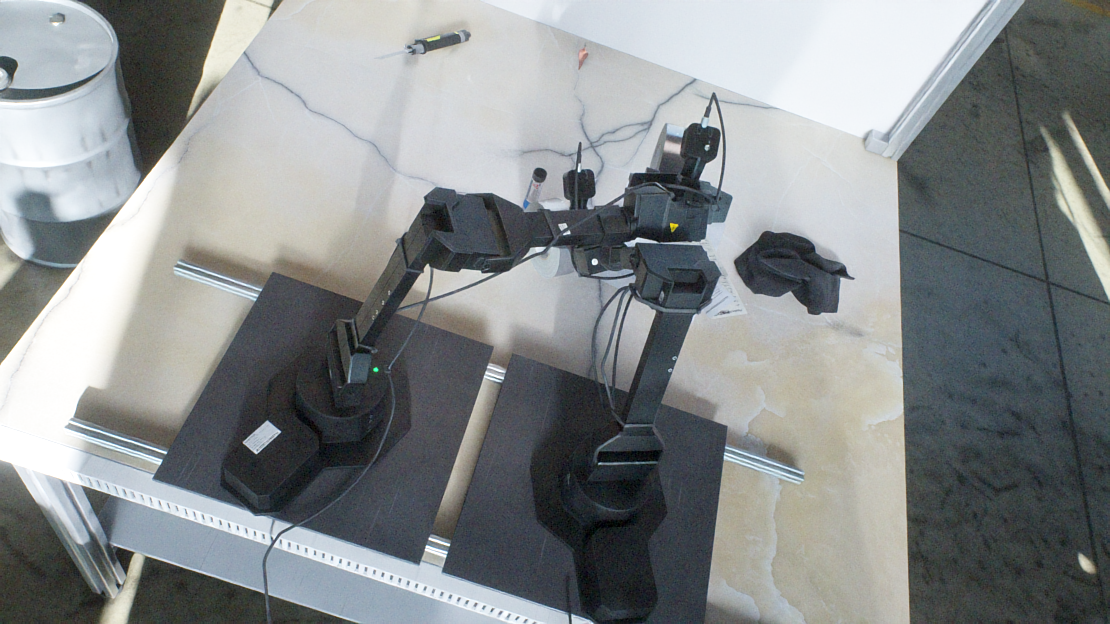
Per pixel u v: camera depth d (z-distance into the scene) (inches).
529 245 40.30
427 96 68.91
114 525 68.39
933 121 143.99
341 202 60.65
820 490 56.37
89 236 87.83
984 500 101.60
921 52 71.64
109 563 69.46
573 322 59.44
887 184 76.40
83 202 83.97
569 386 55.14
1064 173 144.29
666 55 77.51
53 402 47.78
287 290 54.26
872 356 64.22
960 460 104.18
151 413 48.73
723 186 71.13
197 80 110.16
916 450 103.46
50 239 86.56
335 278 56.87
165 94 107.55
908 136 76.37
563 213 41.93
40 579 73.34
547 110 71.35
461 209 39.69
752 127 76.51
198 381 50.49
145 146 102.18
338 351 46.38
